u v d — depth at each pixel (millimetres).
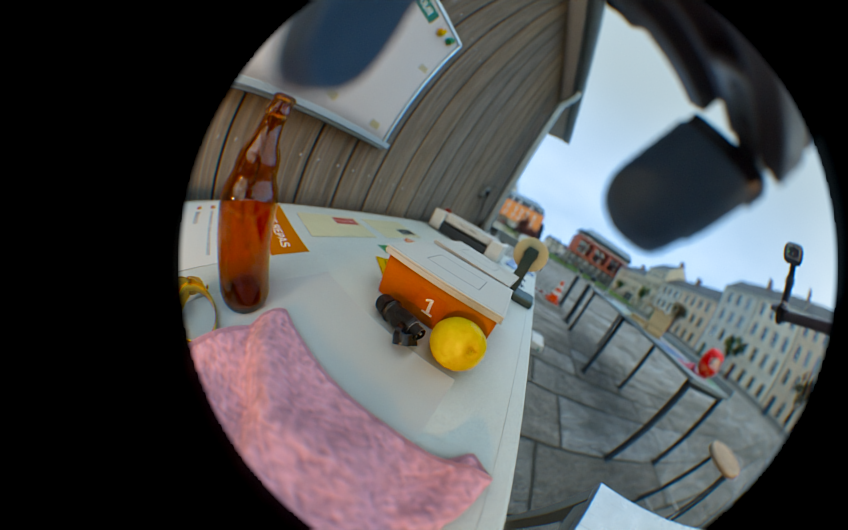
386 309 199
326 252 235
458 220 854
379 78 275
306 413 54
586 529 71
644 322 1645
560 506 156
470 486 73
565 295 4301
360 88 254
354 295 208
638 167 60
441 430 123
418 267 234
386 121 397
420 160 654
